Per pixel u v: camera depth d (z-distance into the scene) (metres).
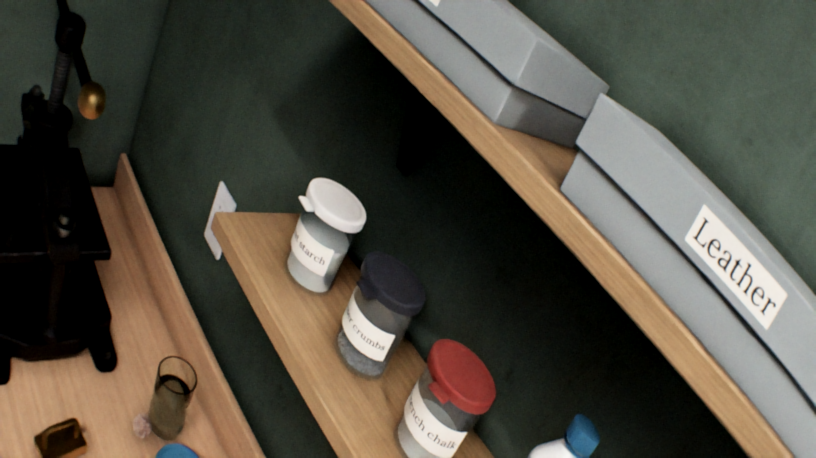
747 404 0.361
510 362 0.724
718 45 0.554
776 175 0.516
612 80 0.636
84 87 0.769
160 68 1.345
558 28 0.679
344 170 0.914
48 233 0.860
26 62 1.114
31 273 1.016
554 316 0.685
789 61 0.501
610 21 0.635
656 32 0.600
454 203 0.779
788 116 0.505
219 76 1.157
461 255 0.772
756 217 0.531
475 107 0.517
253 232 0.802
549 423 0.688
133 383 1.074
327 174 0.939
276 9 1.033
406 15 0.574
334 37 0.930
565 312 0.676
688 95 0.578
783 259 0.485
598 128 0.443
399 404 0.712
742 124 0.540
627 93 0.624
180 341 1.203
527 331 0.709
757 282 0.362
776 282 0.352
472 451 0.721
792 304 0.344
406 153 0.803
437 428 0.618
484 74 0.516
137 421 0.983
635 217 0.428
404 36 0.576
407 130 0.789
